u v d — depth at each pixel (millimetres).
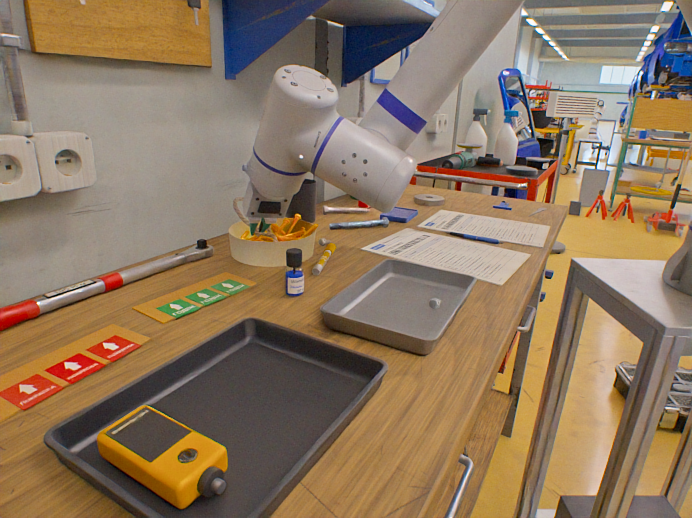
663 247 4106
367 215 1215
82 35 654
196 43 833
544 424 1089
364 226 1091
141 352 545
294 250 697
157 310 644
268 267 828
